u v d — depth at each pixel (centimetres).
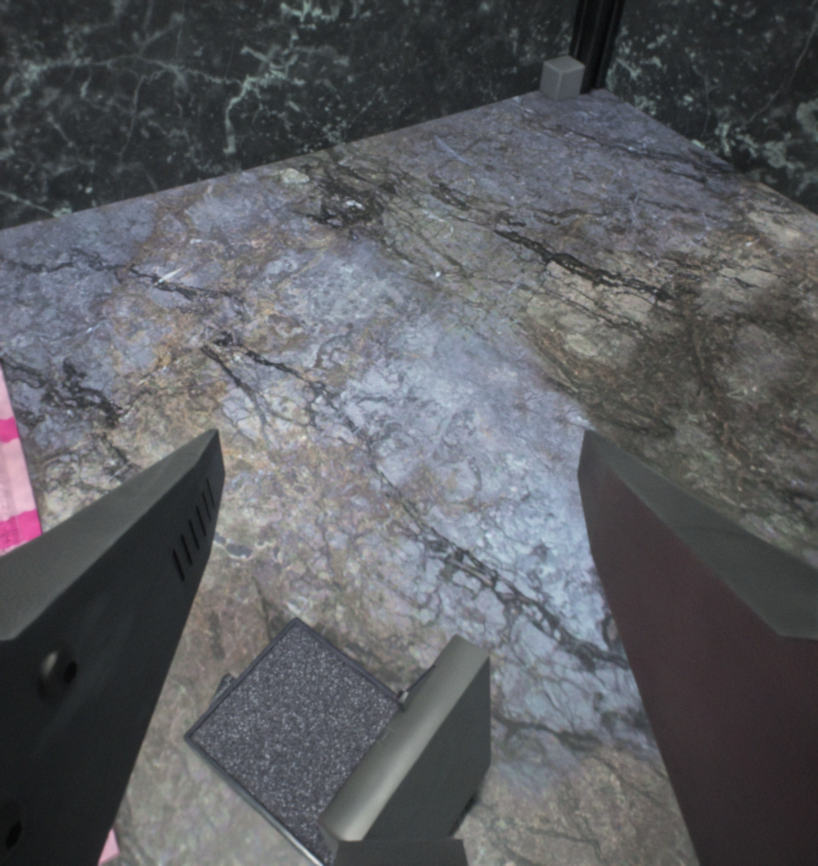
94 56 47.8
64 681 7.8
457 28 60.5
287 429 40.9
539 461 40.0
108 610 8.9
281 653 31.1
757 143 58.8
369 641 32.8
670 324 48.0
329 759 28.4
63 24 45.8
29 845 7.8
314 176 58.4
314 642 31.5
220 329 46.1
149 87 50.7
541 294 49.6
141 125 52.1
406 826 21.3
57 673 7.7
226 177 57.8
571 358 45.5
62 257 50.2
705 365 45.5
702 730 9.0
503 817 28.4
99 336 45.3
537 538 36.7
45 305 46.9
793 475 40.0
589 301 49.3
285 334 46.1
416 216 55.3
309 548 35.8
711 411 42.9
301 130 58.9
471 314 48.0
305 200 56.1
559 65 66.9
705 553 8.8
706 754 9.0
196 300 47.9
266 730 29.1
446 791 23.6
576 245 53.5
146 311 47.0
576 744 30.2
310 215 54.8
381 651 32.5
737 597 8.0
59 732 8.1
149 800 28.4
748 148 59.6
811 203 56.9
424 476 39.0
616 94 69.1
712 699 8.7
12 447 38.8
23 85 46.8
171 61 50.4
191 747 28.5
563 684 31.8
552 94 68.0
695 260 52.7
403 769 19.4
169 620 10.6
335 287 49.4
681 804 9.8
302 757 28.4
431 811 23.0
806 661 7.0
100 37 47.3
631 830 28.3
